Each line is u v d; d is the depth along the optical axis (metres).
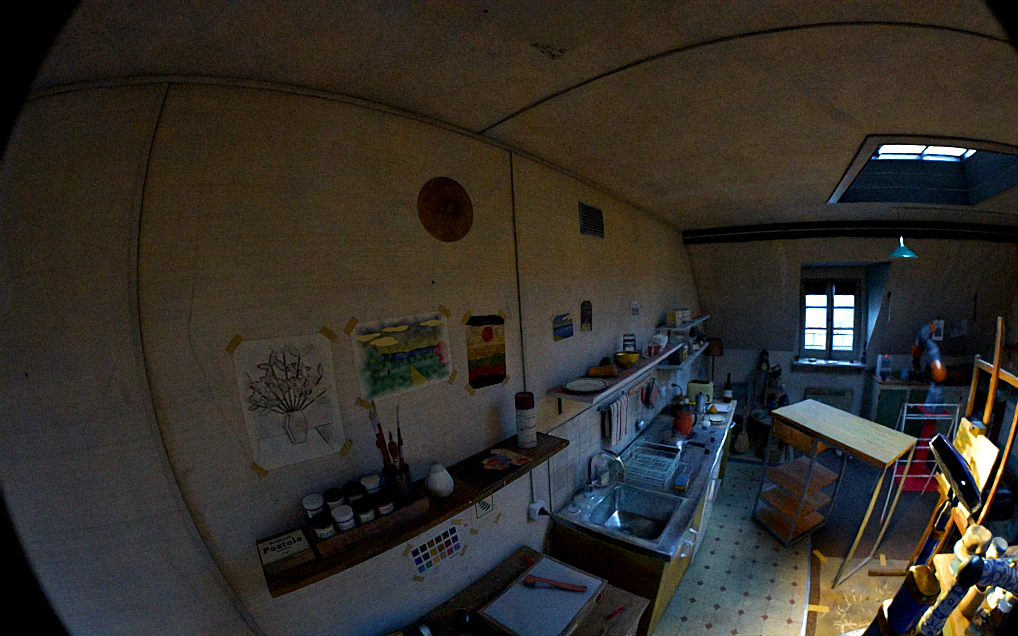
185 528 0.355
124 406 0.293
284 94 0.522
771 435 1.962
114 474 0.243
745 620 1.130
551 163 1.324
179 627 0.235
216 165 0.436
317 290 0.660
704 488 1.397
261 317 0.557
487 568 1.069
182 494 0.371
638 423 2.136
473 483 0.850
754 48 0.476
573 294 1.476
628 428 2.001
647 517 1.447
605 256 1.718
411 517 0.670
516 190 1.159
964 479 0.249
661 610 1.200
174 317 0.399
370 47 0.490
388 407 0.807
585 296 1.558
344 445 0.702
